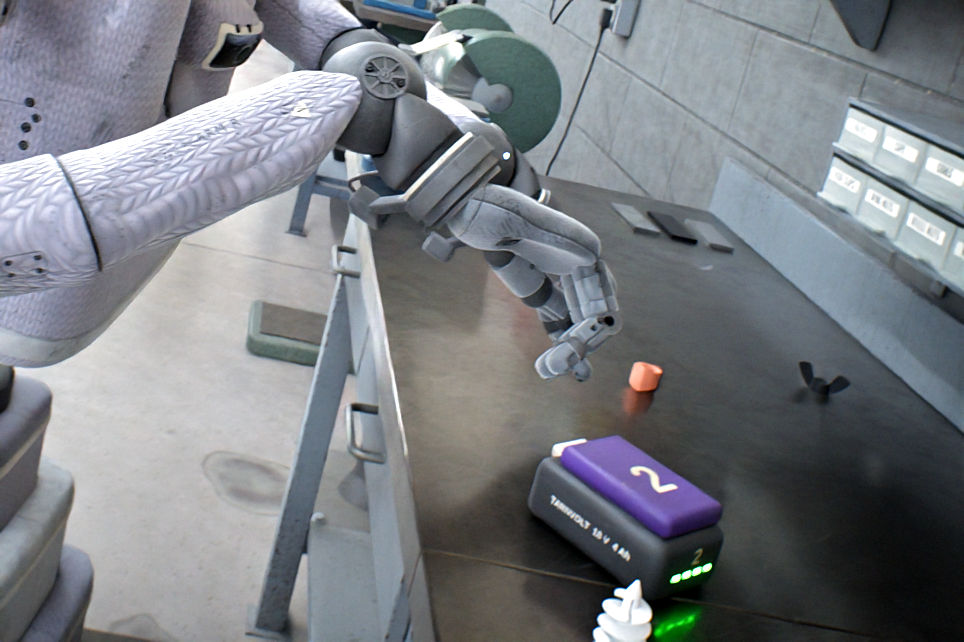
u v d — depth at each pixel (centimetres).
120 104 93.6
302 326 328.4
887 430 119.2
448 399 102.2
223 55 106.8
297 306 343.1
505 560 79.3
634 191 249.7
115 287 103.6
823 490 101.7
